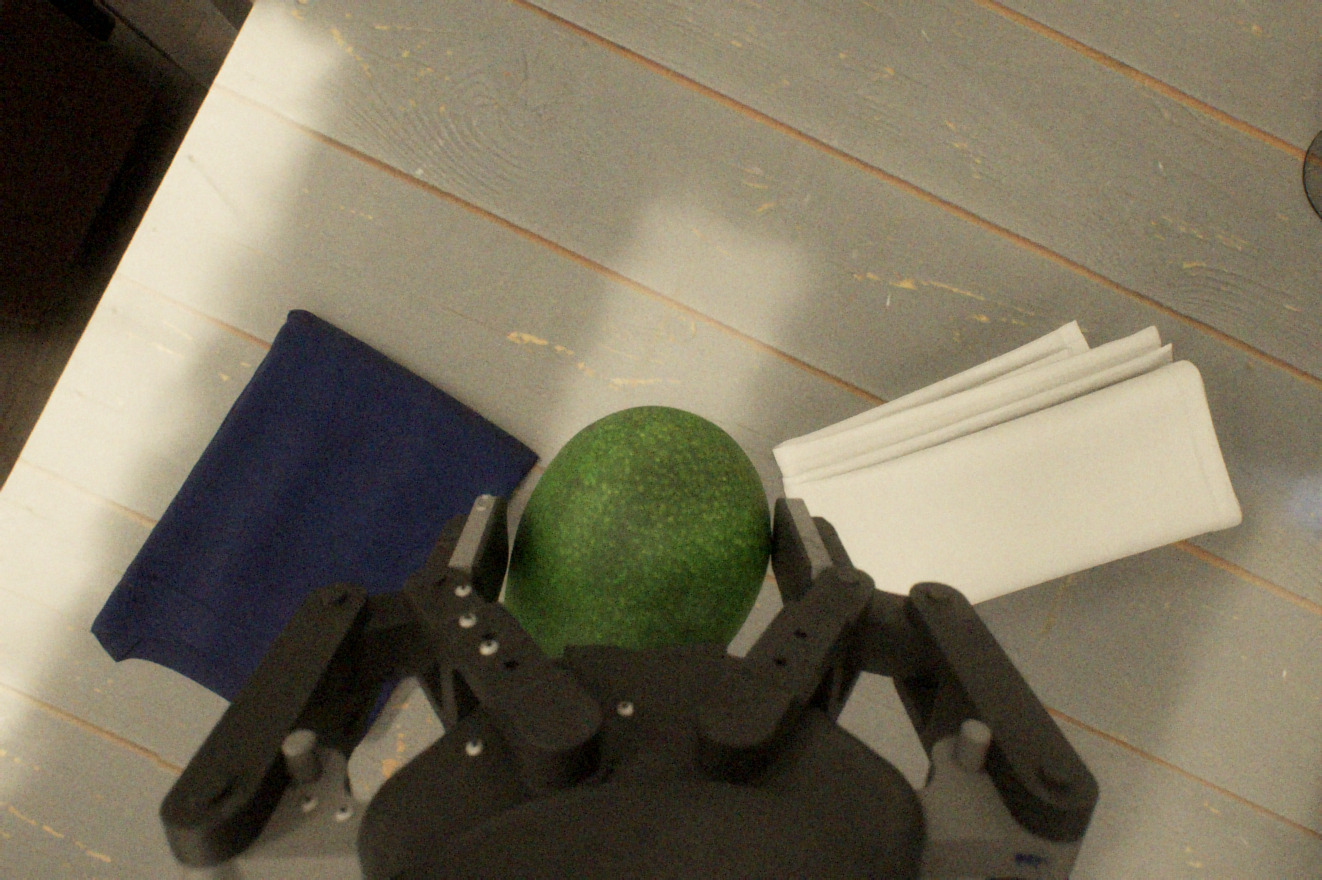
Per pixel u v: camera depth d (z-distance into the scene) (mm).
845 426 455
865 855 79
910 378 477
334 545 453
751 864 71
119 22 1359
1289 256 488
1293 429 484
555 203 474
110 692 454
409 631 151
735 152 479
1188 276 486
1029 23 488
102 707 453
